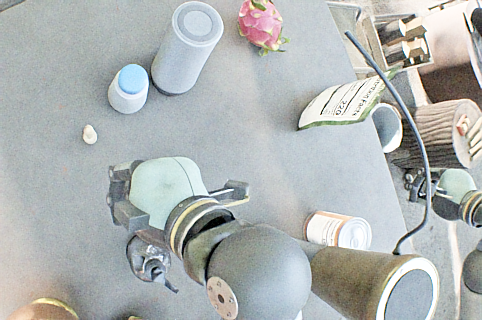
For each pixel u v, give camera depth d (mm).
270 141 622
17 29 452
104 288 510
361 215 707
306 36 653
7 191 454
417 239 2126
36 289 468
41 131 474
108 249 514
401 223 757
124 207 288
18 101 459
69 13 485
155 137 543
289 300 211
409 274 295
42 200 475
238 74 597
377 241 727
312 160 657
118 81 424
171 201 286
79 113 496
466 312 475
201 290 572
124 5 519
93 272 504
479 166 2447
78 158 497
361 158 706
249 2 509
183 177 296
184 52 398
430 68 2025
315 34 662
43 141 476
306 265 229
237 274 212
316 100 609
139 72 426
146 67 536
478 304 445
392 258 313
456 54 1810
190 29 379
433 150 1707
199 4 386
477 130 1677
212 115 579
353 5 1391
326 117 556
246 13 521
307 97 653
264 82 617
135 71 424
